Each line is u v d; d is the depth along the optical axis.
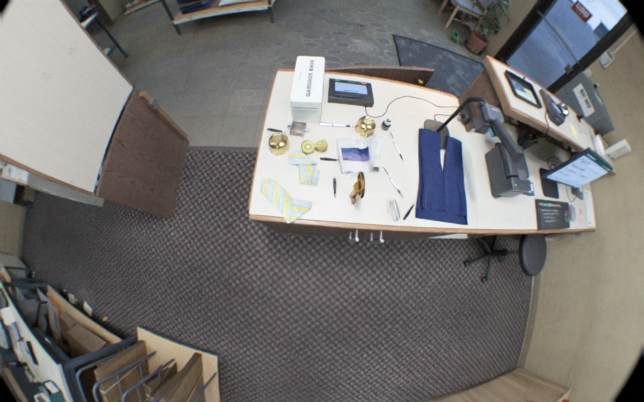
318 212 0.686
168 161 1.314
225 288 1.310
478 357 1.162
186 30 1.990
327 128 0.760
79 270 1.232
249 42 1.872
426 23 2.106
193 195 1.461
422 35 2.009
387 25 2.017
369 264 1.375
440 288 1.331
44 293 1.067
